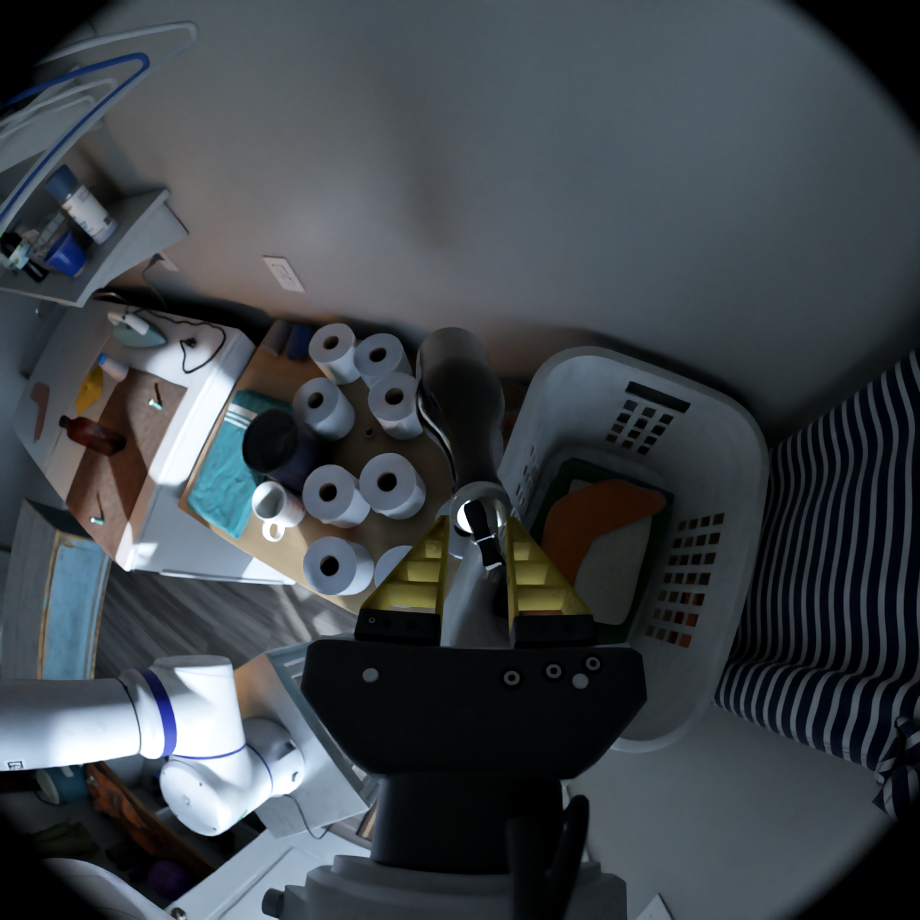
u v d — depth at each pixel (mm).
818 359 379
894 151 106
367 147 392
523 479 617
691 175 276
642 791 561
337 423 806
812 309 324
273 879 817
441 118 326
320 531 802
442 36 226
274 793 572
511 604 160
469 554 499
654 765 584
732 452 548
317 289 782
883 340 277
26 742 197
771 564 440
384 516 796
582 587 602
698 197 295
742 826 271
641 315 503
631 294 476
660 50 171
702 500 621
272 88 313
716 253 345
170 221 625
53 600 1036
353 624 1594
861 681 192
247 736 617
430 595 168
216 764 460
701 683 415
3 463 1399
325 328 840
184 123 373
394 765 96
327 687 118
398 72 277
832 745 189
